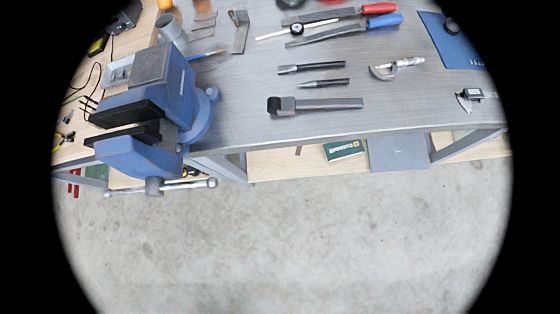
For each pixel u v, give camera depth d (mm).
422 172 1245
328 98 429
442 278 1100
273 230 1278
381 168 1063
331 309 1144
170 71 357
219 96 474
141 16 594
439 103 414
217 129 460
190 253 1306
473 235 1124
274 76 472
